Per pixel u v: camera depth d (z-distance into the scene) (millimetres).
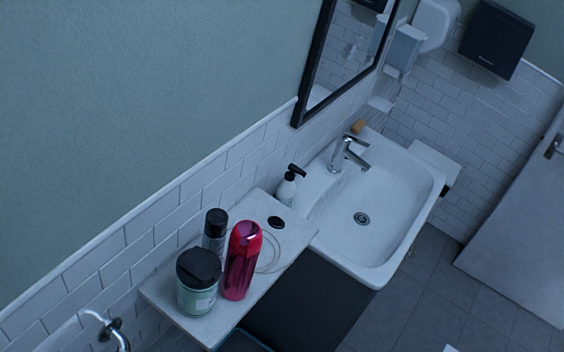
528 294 2254
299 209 1382
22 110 432
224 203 1108
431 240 2584
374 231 1572
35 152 484
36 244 565
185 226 982
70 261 651
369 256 1478
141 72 585
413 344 2036
